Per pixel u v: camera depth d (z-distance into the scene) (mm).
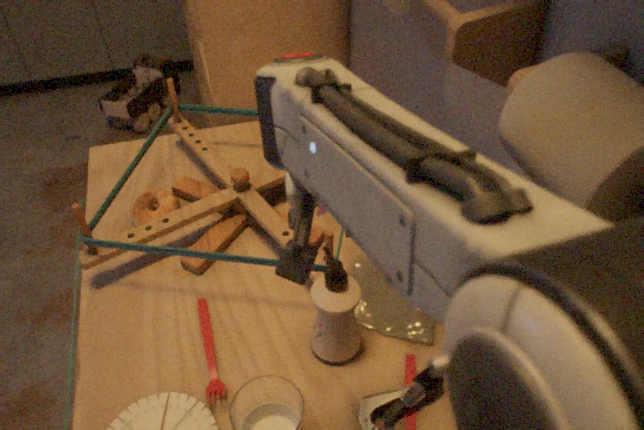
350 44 1231
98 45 2730
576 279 103
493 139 711
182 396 739
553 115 400
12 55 2649
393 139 180
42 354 1686
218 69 1188
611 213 384
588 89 392
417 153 165
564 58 423
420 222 162
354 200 207
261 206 936
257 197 953
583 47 520
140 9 2675
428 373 729
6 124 2647
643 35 451
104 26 2680
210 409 735
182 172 1119
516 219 145
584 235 125
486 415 114
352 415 727
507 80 604
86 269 850
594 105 382
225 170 1011
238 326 835
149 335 824
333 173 222
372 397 715
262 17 1141
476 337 116
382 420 722
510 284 111
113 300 875
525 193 149
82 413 733
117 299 876
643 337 93
